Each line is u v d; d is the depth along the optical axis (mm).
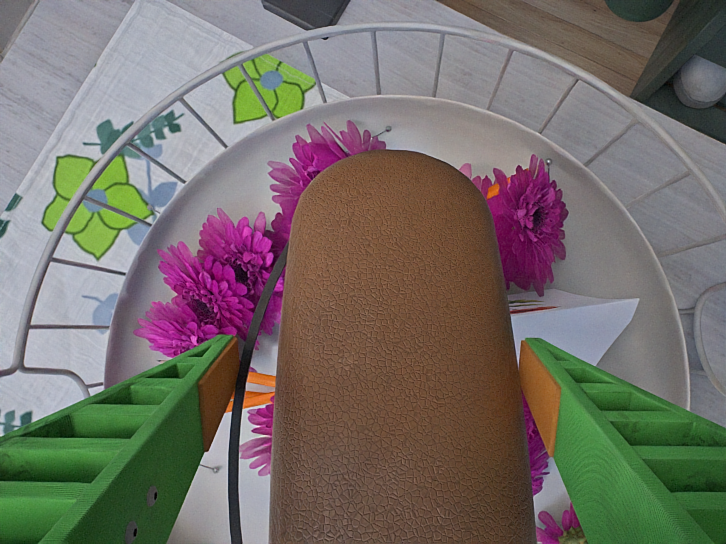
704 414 404
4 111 467
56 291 447
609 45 1262
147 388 115
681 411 103
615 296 405
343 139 425
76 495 78
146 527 92
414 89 444
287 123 400
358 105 399
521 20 1282
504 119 384
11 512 78
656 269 371
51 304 446
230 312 386
